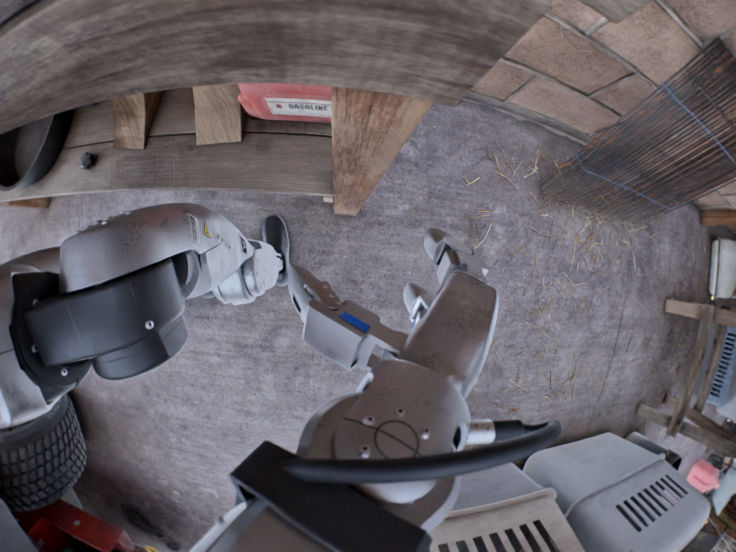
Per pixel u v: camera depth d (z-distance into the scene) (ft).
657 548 1.195
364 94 0.510
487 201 2.886
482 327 0.429
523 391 3.250
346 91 0.501
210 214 0.937
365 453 0.240
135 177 1.549
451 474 0.192
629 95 1.702
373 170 1.091
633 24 0.938
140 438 2.724
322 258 2.756
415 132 2.708
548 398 3.313
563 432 3.484
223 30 0.230
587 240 3.118
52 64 0.173
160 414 2.727
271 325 2.773
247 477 0.198
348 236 2.761
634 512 2.598
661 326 3.585
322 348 0.514
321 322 0.491
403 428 0.272
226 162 1.634
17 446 1.199
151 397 2.691
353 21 0.231
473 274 0.569
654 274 3.402
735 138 1.055
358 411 0.292
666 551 1.119
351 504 0.193
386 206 2.769
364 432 0.263
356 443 0.253
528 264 3.036
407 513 0.219
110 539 1.608
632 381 3.613
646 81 1.410
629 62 1.308
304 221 2.692
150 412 2.708
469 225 2.893
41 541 1.050
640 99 1.673
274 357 2.815
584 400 3.458
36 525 1.113
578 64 1.620
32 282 0.386
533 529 1.808
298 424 2.937
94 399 2.582
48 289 0.432
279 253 2.521
